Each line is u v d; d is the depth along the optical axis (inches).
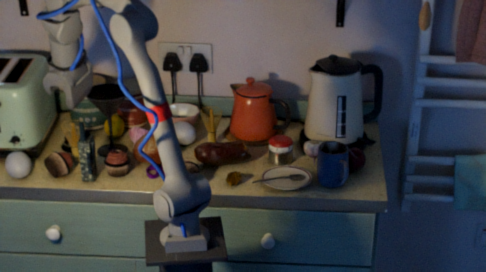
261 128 89.40
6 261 85.76
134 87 90.36
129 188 81.25
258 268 85.24
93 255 85.46
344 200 80.55
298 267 85.02
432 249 106.01
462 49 87.32
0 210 82.39
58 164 81.34
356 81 85.25
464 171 95.11
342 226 82.15
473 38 86.77
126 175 83.46
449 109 95.44
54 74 74.19
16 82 82.90
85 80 76.30
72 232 83.54
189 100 95.06
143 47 63.64
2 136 83.85
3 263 85.91
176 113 93.79
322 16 89.99
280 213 81.56
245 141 90.09
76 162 85.51
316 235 82.83
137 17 62.78
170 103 95.34
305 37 91.33
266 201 80.88
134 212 82.02
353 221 81.79
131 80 92.00
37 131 85.12
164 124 65.79
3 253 85.34
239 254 84.37
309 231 82.59
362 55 92.24
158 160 84.41
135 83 91.31
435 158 94.86
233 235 83.13
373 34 90.90
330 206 80.96
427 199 97.58
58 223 83.01
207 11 90.08
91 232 83.47
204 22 90.76
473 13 85.16
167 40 92.01
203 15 90.34
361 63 86.29
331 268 84.96
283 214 81.61
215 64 93.36
